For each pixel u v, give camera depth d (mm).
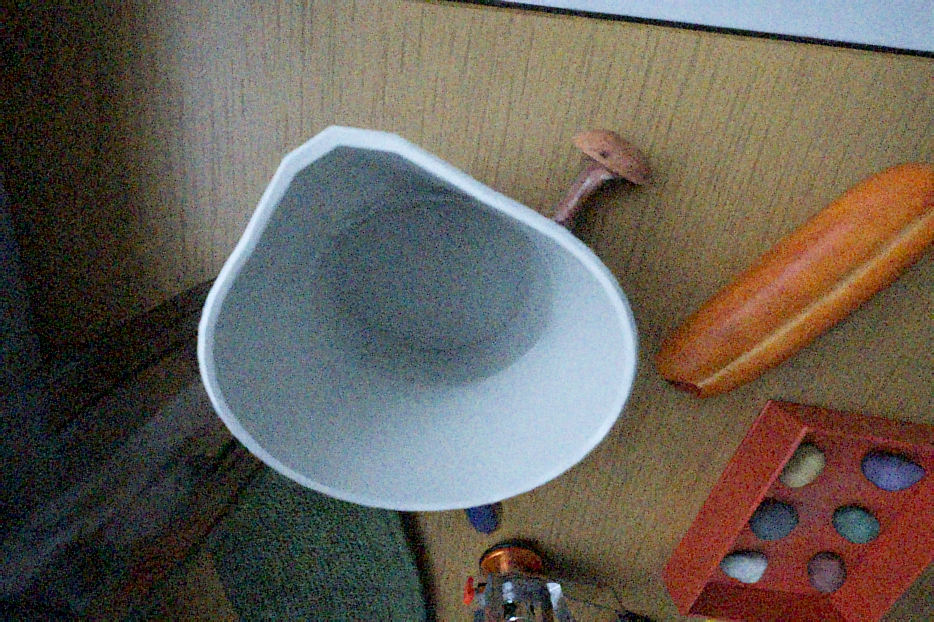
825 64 193
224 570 286
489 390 175
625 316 105
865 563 291
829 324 203
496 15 185
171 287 227
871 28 188
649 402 254
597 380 126
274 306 141
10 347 220
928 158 207
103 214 213
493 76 193
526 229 152
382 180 147
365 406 163
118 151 203
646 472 272
